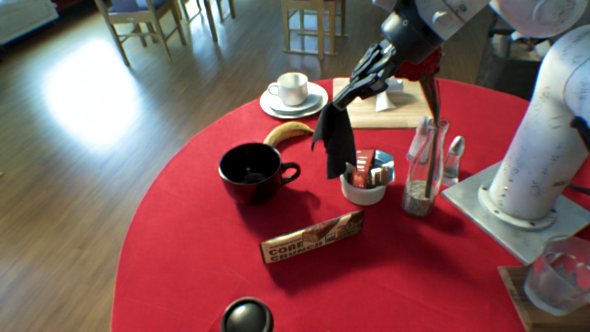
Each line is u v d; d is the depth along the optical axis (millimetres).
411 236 584
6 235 1636
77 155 2075
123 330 499
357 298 509
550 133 460
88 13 4296
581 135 397
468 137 771
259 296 523
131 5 2632
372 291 516
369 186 632
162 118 2319
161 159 1986
